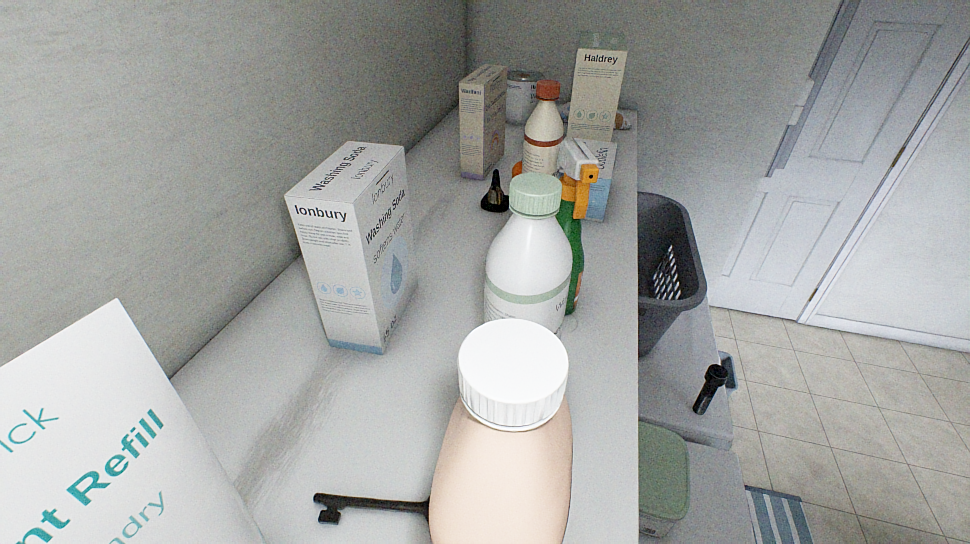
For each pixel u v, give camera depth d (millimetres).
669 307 923
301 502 396
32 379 182
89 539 204
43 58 342
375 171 457
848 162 2083
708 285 1575
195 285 516
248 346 542
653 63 1210
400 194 523
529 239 322
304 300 611
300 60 624
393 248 522
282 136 614
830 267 2403
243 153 552
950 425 2106
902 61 1815
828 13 1053
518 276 324
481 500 183
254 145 567
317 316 586
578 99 901
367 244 449
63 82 358
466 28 1277
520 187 314
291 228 667
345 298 484
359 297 479
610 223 785
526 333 193
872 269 2352
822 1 1043
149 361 228
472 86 804
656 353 1133
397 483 411
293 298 614
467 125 851
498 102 899
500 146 982
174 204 472
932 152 1972
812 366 2383
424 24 998
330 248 444
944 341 2474
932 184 2046
